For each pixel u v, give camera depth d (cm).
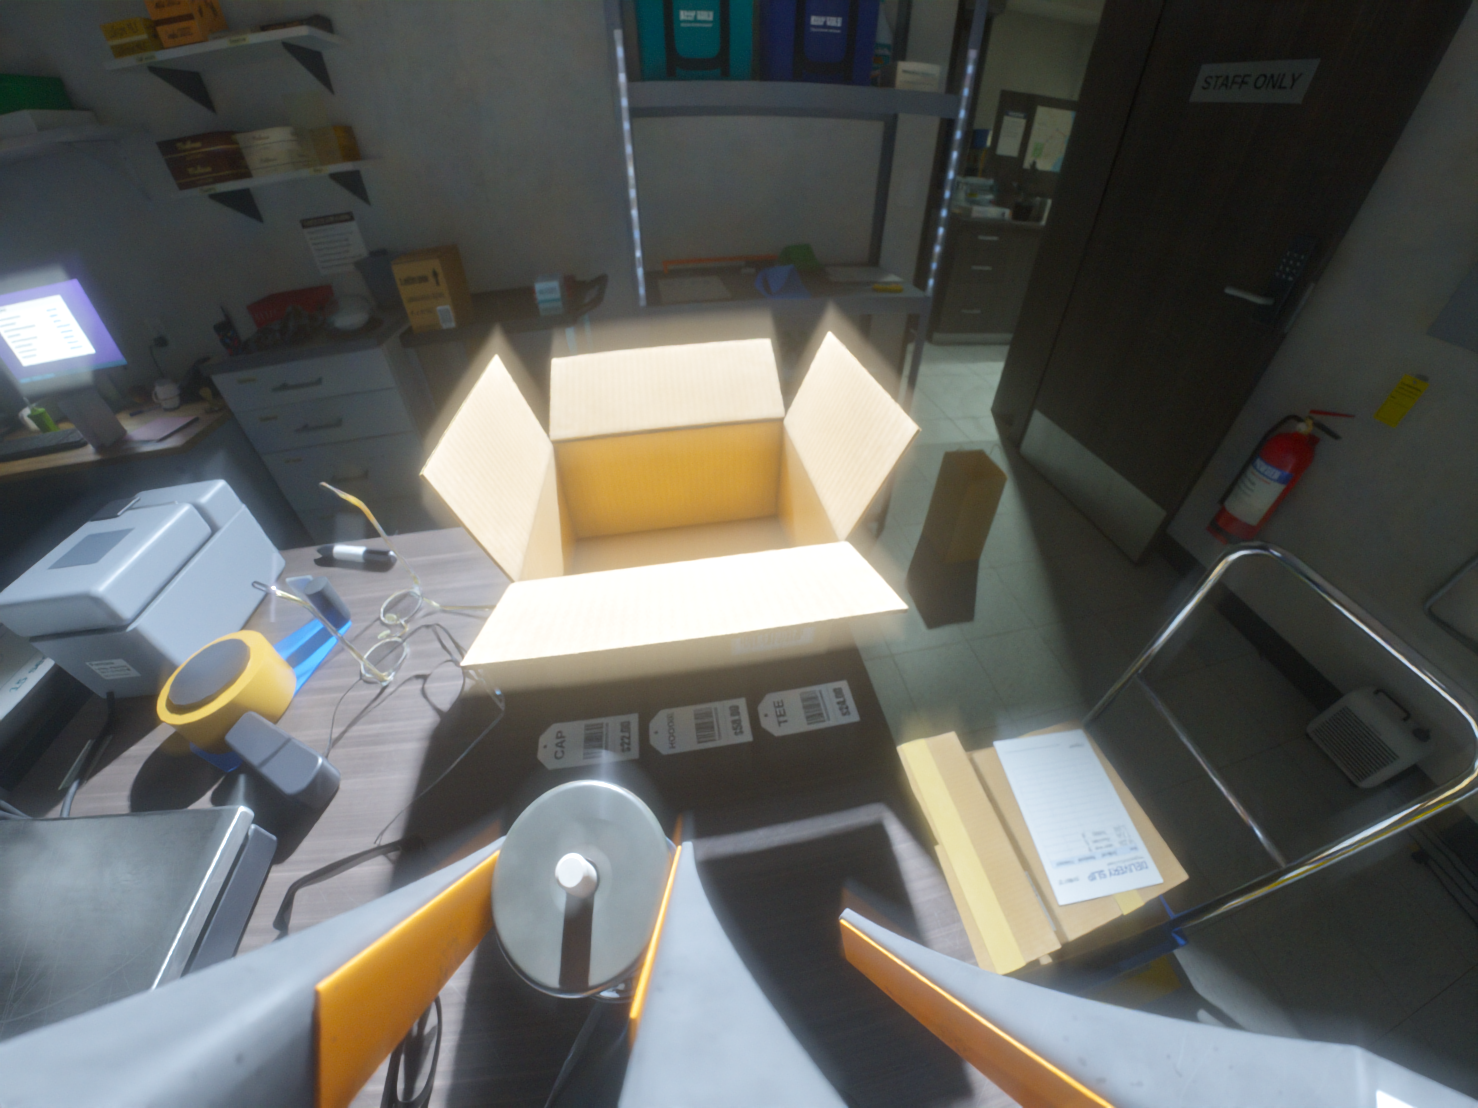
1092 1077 7.5
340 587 52.2
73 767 34.4
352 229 140.1
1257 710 132.7
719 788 36.3
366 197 134.9
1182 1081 6.9
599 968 10.5
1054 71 443.3
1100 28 169.7
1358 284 110.8
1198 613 163.9
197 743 35.1
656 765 37.7
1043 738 87.3
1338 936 87.5
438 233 147.1
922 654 155.2
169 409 136.7
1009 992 9.4
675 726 40.2
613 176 147.2
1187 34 127.8
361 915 8.0
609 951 10.7
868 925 12.2
